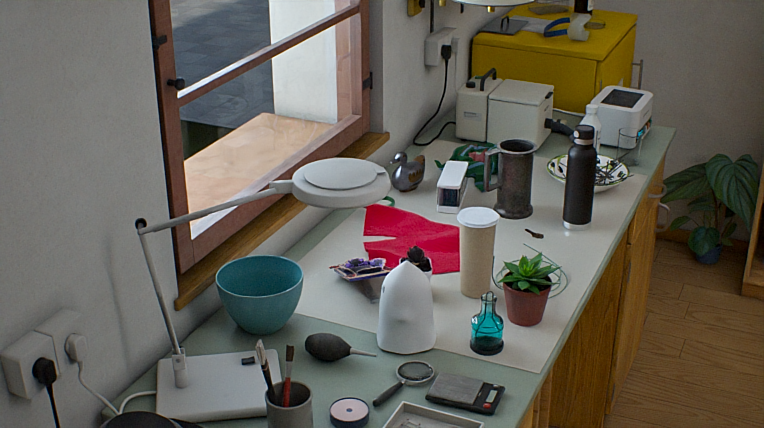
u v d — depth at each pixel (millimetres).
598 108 2948
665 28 4008
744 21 3853
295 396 1748
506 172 2507
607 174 2692
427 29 3010
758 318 3767
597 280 2284
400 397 1875
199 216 1702
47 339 1620
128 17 1727
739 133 4048
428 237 2427
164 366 1929
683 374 3446
